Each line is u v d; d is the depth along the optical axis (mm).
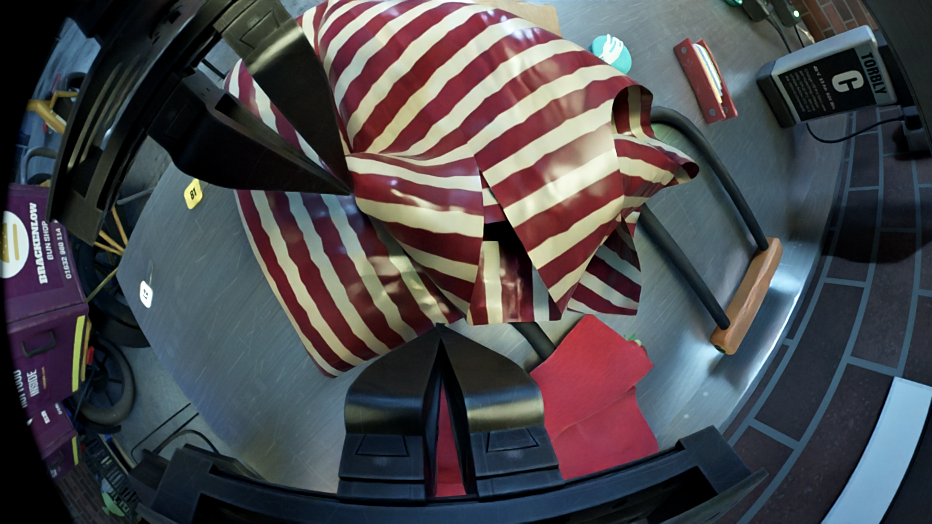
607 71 144
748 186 304
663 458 59
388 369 77
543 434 66
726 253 297
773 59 327
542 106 140
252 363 189
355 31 132
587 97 138
